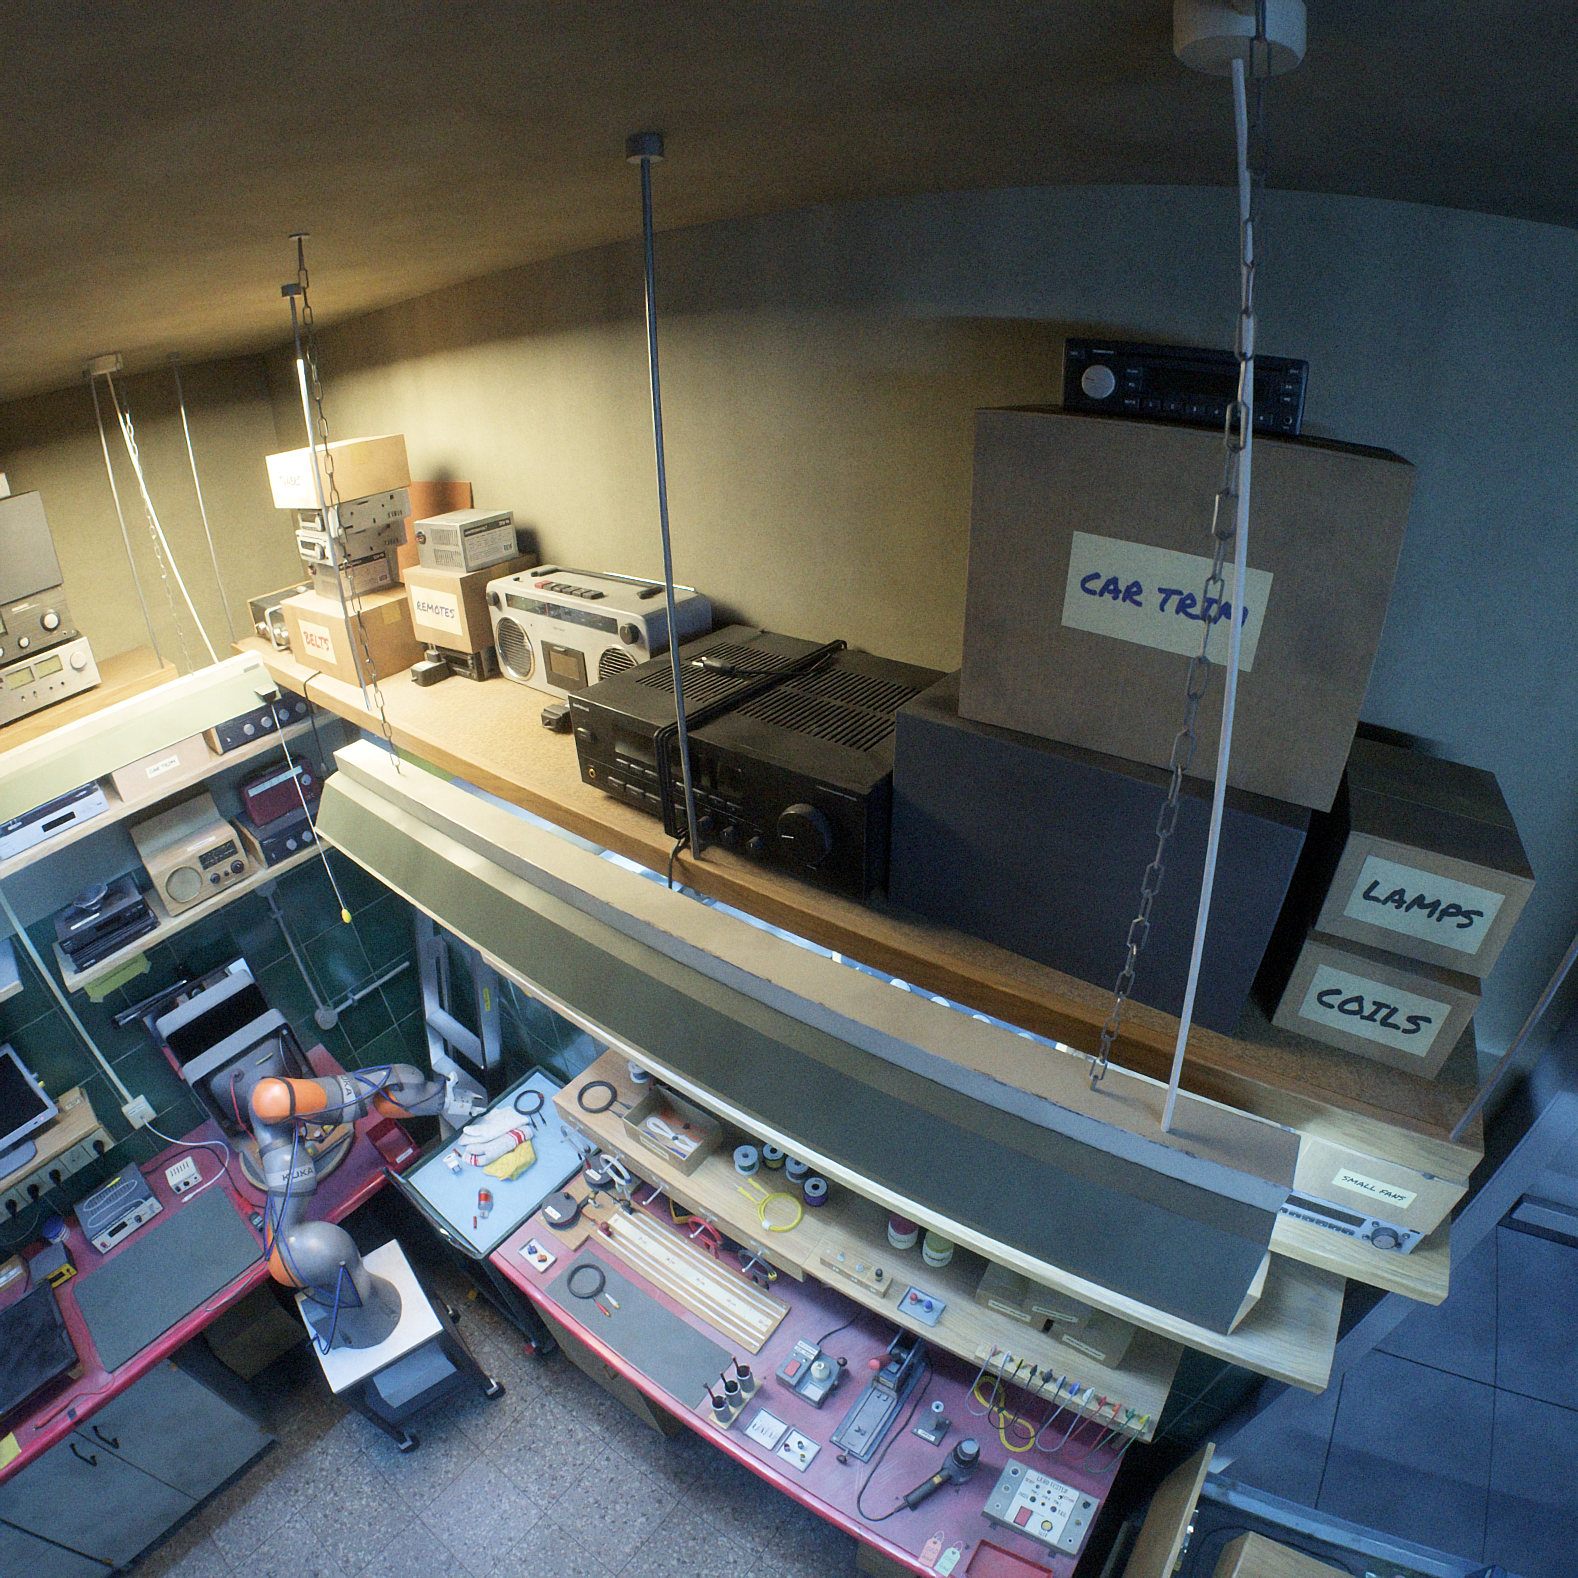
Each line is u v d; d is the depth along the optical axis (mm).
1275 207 586
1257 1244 443
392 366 1428
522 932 785
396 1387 1803
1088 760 612
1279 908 547
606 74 389
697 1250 1827
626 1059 1973
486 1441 1920
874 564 1009
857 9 317
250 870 1914
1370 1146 528
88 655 1380
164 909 1769
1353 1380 1960
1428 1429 1737
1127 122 468
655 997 695
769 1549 1695
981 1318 1351
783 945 686
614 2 293
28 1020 1549
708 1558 1663
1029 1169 525
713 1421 1435
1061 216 700
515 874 828
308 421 1014
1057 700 625
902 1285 1425
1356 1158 655
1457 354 551
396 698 1296
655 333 614
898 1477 1327
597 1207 1927
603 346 1103
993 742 651
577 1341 1834
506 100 409
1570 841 641
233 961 2049
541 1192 2037
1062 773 622
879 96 455
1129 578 551
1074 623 590
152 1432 1372
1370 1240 685
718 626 1206
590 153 560
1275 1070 579
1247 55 273
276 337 1489
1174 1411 1417
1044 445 545
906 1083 588
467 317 1243
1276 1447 1820
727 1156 1715
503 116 438
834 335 900
